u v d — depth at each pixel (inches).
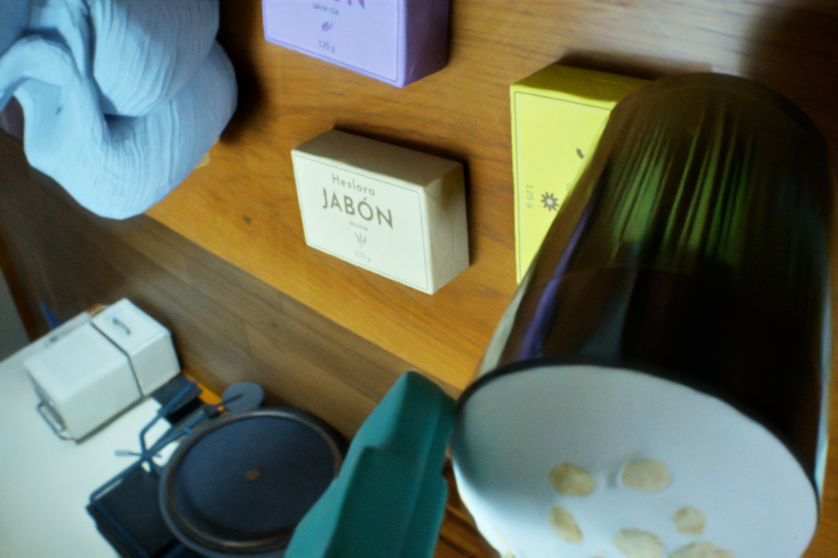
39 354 106.85
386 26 11.82
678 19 9.84
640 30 10.32
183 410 101.31
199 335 106.34
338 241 15.52
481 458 5.17
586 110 10.18
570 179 10.93
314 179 15.07
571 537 4.68
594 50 10.99
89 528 92.77
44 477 99.77
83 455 103.53
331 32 12.72
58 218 127.28
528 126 10.98
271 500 82.50
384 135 14.96
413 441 4.86
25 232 147.81
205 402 102.46
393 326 17.91
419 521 4.40
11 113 120.43
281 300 84.97
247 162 18.75
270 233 19.61
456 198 14.04
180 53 14.73
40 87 18.02
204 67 16.07
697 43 9.83
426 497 4.57
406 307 17.21
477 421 5.21
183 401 98.56
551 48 11.47
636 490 4.41
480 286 15.23
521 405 4.86
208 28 15.43
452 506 71.47
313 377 88.78
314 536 4.40
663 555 4.49
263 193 18.93
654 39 10.24
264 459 87.51
